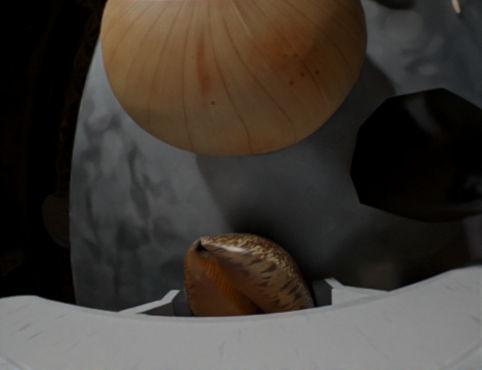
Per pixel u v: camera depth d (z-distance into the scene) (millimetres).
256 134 52
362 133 81
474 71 72
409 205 52
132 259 123
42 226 976
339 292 82
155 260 121
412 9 73
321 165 97
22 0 418
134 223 117
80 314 50
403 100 64
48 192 981
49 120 854
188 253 80
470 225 90
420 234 97
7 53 593
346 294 78
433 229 95
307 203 102
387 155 65
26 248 890
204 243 79
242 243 76
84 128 110
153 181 110
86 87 105
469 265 51
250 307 79
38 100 743
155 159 107
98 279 133
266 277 71
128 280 128
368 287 107
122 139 108
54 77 783
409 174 55
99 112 106
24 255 908
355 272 106
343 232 102
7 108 724
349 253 104
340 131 93
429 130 51
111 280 131
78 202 121
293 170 99
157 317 56
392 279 104
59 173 992
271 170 101
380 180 65
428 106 53
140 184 112
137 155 108
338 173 97
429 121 51
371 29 80
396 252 100
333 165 96
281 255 76
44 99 777
